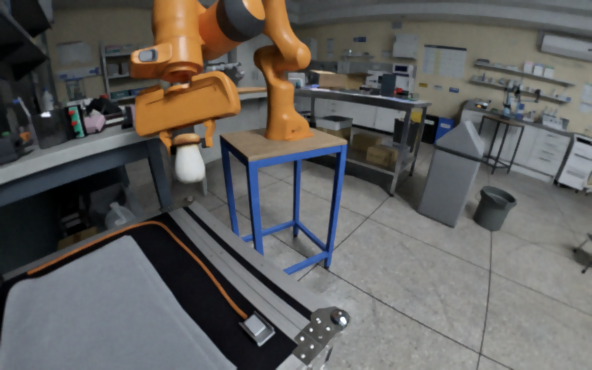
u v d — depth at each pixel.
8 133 0.344
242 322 0.331
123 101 3.221
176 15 0.292
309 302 0.376
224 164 1.043
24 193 0.361
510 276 1.116
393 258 1.350
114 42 2.732
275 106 0.859
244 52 4.138
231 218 1.187
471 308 0.961
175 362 0.248
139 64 0.275
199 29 0.352
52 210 1.142
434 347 0.805
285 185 2.238
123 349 0.248
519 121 2.642
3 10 0.295
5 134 0.338
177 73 0.330
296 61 0.745
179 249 0.480
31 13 0.741
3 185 0.317
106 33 2.578
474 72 3.260
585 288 0.894
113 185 1.520
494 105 3.218
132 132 0.532
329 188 2.206
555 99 2.417
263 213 1.787
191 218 0.590
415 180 2.444
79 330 0.253
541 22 1.972
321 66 5.354
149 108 0.341
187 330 0.300
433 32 3.465
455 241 1.475
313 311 0.359
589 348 0.580
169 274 0.411
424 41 3.650
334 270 1.270
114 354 0.237
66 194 1.296
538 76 2.447
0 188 0.312
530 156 2.687
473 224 1.661
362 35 4.435
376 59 4.457
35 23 0.878
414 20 3.598
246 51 4.161
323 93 2.171
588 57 1.802
